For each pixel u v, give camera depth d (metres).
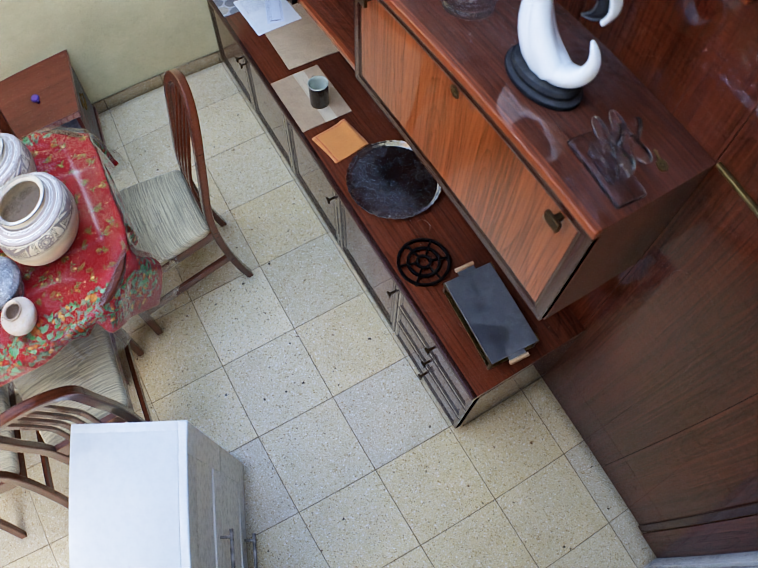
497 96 1.132
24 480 1.769
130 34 2.653
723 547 1.609
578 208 1.026
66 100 2.319
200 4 2.716
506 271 1.433
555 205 1.111
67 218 1.615
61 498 1.994
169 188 2.187
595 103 1.133
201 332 2.457
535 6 1.013
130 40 2.684
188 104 1.674
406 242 2.021
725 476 1.493
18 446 1.494
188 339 2.443
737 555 1.528
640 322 1.592
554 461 2.253
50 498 1.953
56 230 1.582
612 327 1.740
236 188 2.754
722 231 1.153
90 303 1.678
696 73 1.016
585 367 2.011
